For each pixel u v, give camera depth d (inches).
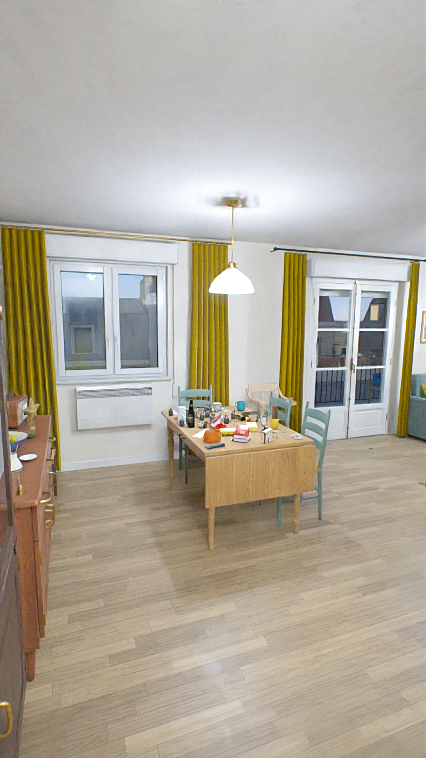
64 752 59.18
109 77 59.58
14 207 129.41
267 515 131.96
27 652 69.42
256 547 113.24
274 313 192.52
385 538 118.55
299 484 114.28
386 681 71.35
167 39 51.41
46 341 154.09
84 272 163.66
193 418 127.10
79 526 123.89
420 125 73.25
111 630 82.51
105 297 166.56
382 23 48.33
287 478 112.54
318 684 70.64
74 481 158.30
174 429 140.72
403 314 220.04
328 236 169.17
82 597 92.23
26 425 109.43
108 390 167.45
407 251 203.21
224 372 181.23
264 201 120.55
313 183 104.48
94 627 83.27
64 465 168.15
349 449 201.06
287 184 105.41
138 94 64.00
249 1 45.18
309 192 111.78
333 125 73.53
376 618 86.50
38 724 63.24
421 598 92.90
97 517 129.63
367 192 111.34
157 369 178.66
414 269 207.51
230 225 151.22
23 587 66.58
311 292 197.94
